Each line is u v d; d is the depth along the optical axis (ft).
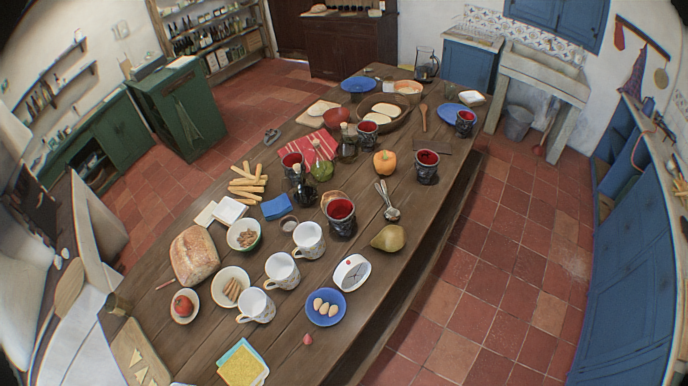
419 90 3.978
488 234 5.193
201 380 1.743
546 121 6.907
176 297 2.116
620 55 3.531
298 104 9.026
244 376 1.752
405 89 4.034
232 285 2.273
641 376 1.050
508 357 3.537
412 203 2.821
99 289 2.382
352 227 2.543
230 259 2.557
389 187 2.986
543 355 3.371
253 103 9.537
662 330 1.096
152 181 7.345
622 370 1.547
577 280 4.121
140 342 1.869
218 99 10.346
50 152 5.085
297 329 2.080
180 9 7.045
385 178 3.076
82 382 1.913
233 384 1.689
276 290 2.323
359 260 2.119
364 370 2.628
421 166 2.696
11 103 2.363
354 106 4.106
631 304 2.168
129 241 5.822
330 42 8.446
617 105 4.473
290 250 2.585
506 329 3.881
